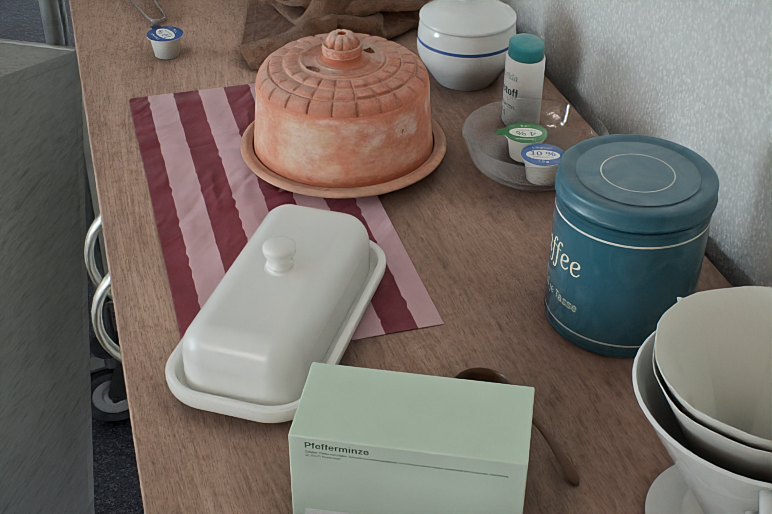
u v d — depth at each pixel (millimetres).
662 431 576
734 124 852
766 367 645
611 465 700
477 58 1069
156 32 1161
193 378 730
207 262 871
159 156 1001
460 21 1063
